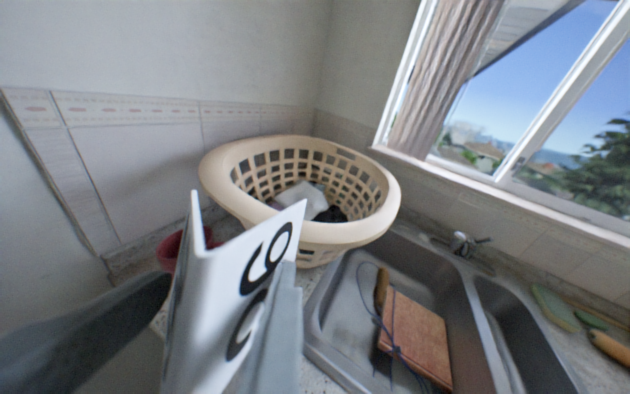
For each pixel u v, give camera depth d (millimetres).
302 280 392
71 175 233
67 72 206
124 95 248
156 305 76
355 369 286
